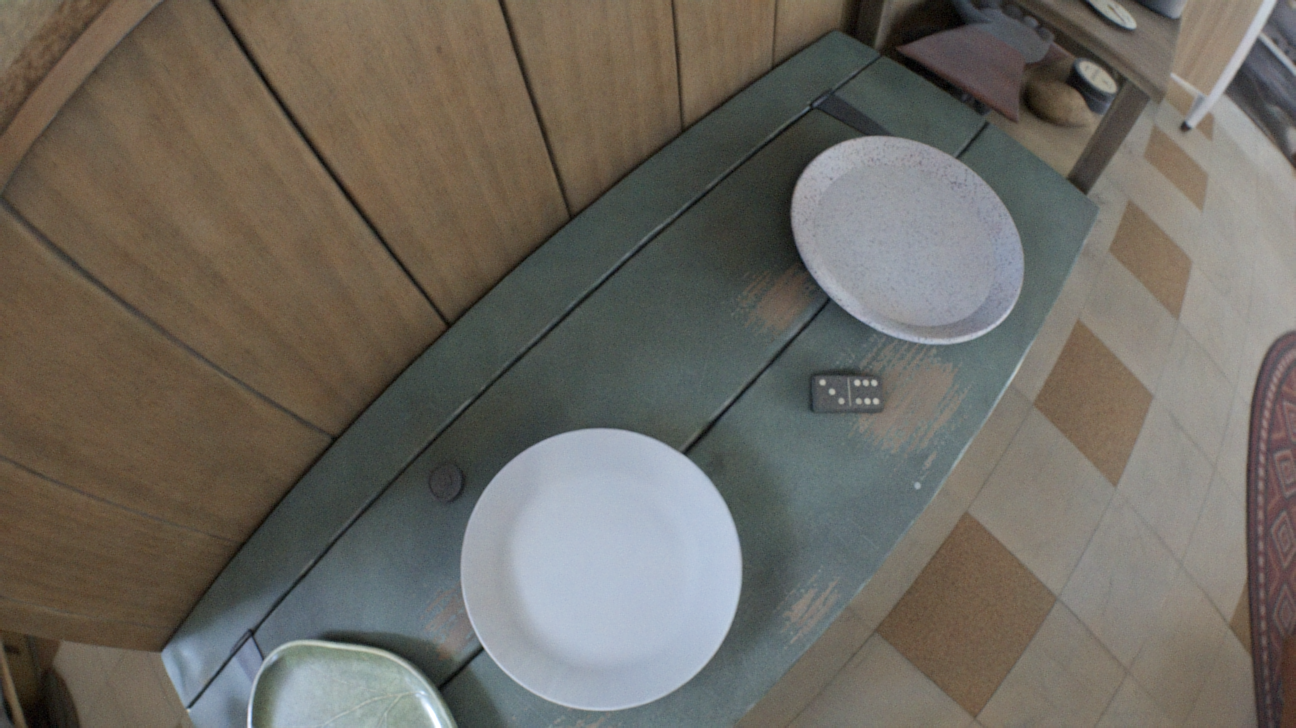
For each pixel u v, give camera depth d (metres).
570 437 0.377
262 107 0.211
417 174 0.323
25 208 0.123
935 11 0.663
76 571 0.232
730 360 0.409
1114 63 0.341
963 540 0.759
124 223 0.180
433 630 0.351
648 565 0.356
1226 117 1.099
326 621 0.356
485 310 0.442
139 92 0.149
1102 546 0.721
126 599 0.288
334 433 0.413
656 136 0.480
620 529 0.366
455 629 0.351
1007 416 0.823
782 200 0.459
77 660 0.733
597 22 0.338
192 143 0.190
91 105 0.130
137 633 0.312
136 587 0.295
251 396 0.319
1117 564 0.704
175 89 0.165
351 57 0.232
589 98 0.388
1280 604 0.581
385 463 0.400
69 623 0.235
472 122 0.327
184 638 0.350
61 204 0.141
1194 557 0.677
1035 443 0.800
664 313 0.427
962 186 0.436
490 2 0.270
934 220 0.431
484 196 0.382
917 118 0.490
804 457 0.379
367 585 0.366
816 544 0.356
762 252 0.441
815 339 0.410
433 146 0.317
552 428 0.401
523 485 0.374
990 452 0.804
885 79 0.514
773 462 0.379
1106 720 0.606
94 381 0.203
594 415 0.402
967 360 0.394
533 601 0.352
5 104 0.083
